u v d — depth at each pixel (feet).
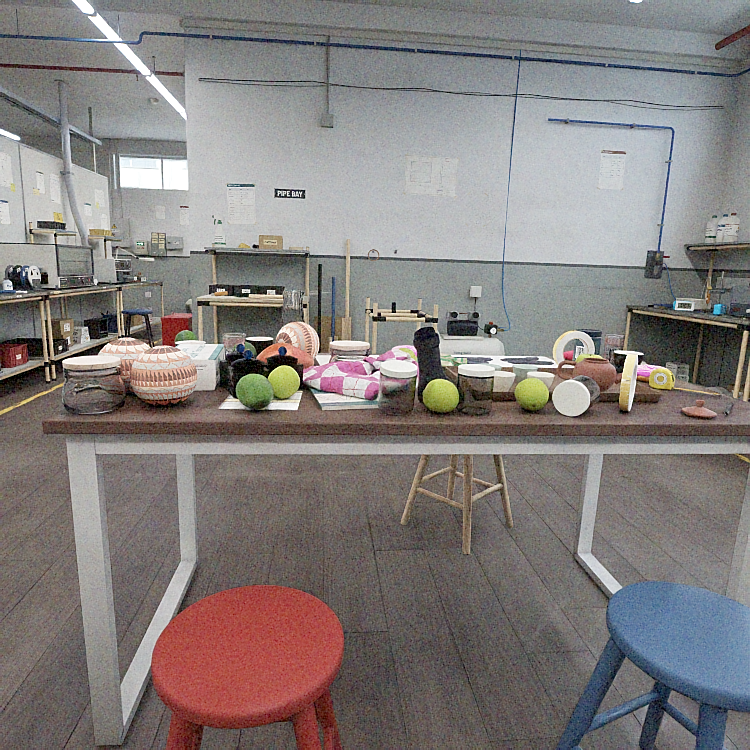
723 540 6.871
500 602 5.455
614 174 14.007
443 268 14.114
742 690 2.436
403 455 9.674
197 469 8.703
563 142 13.734
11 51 15.889
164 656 2.549
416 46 12.973
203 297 12.031
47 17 12.416
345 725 3.920
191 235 13.398
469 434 3.285
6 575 5.612
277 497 7.760
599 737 3.873
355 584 5.691
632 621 2.922
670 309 13.309
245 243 13.551
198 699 2.302
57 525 6.714
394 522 7.113
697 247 13.994
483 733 3.885
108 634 3.470
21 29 14.322
